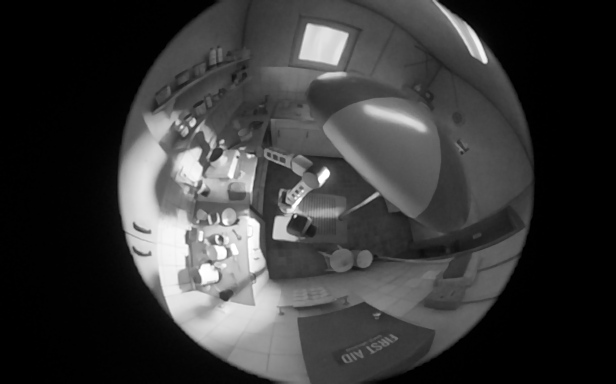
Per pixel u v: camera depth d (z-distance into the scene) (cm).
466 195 10.8
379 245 176.7
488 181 59.1
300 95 165.4
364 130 11.5
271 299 58.3
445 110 119.7
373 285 73.6
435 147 11.0
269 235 145.6
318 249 153.8
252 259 74.4
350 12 43.5
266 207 164.4
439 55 56.3
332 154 228.4
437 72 100.3
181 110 32.1
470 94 57.3
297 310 46.6
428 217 10.1
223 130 105.0
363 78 17.9
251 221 90.1
